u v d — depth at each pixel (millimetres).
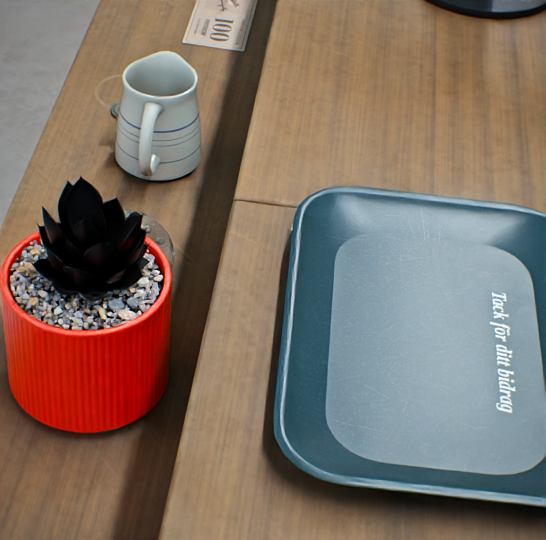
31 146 2153
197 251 948
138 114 971
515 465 503
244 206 622
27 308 747
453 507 491
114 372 762
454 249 602
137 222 725
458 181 652
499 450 509
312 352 539
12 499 762
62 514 757
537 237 607
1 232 947
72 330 735
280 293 577
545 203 644
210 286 920
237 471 497
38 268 750
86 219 759
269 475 496
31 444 796
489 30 771
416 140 676
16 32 2425
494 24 778
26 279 769
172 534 471
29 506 759
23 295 755
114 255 738
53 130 1050
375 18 771
